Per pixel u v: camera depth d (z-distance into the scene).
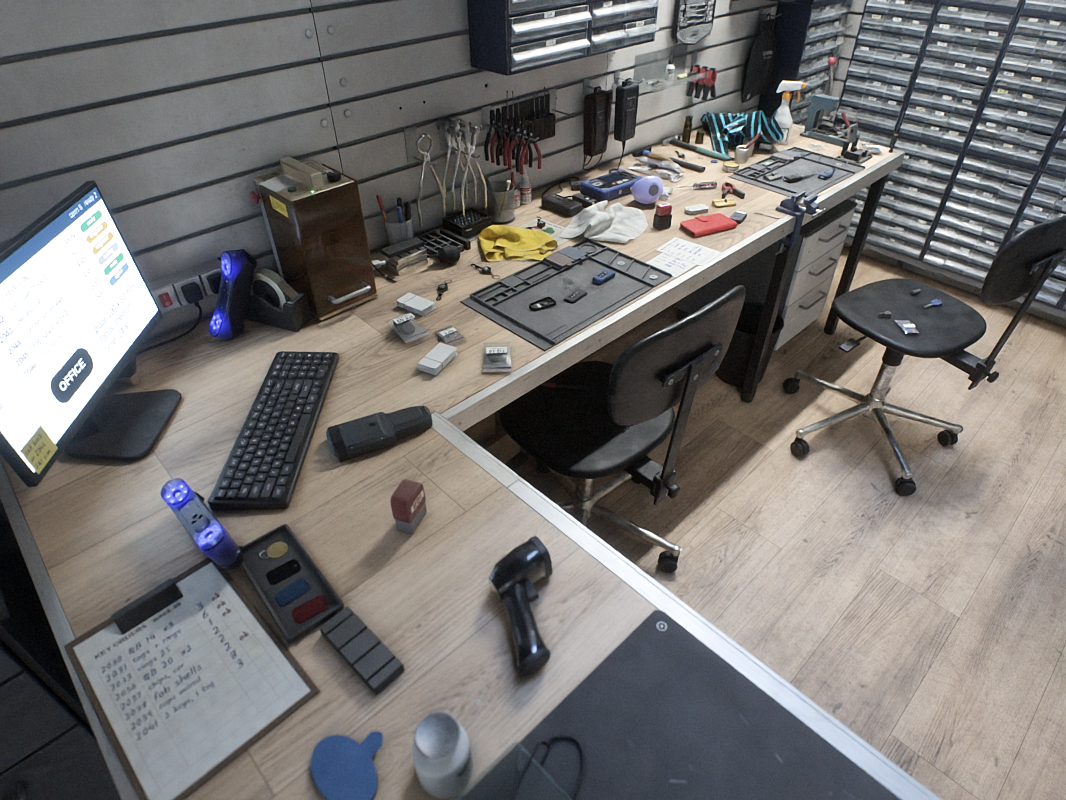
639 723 0.809
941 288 3.227
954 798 1.458
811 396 2.582
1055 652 1.727
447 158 1.790
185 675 0.859
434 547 1.026
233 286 1.416
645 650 0.885
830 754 0.775
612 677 0.856
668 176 2.186
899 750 1.543
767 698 0.830
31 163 1.175
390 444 1.199
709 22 2.316
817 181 2.174
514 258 1.766
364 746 0.783
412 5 1.546
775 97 2.776
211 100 1.339
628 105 2.153
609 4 1.784
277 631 0.915
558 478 2.093
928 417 2.300
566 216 1.977
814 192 2.101
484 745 0.793
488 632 0.912
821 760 0.770
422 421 1.221
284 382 1.326
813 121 2.519
